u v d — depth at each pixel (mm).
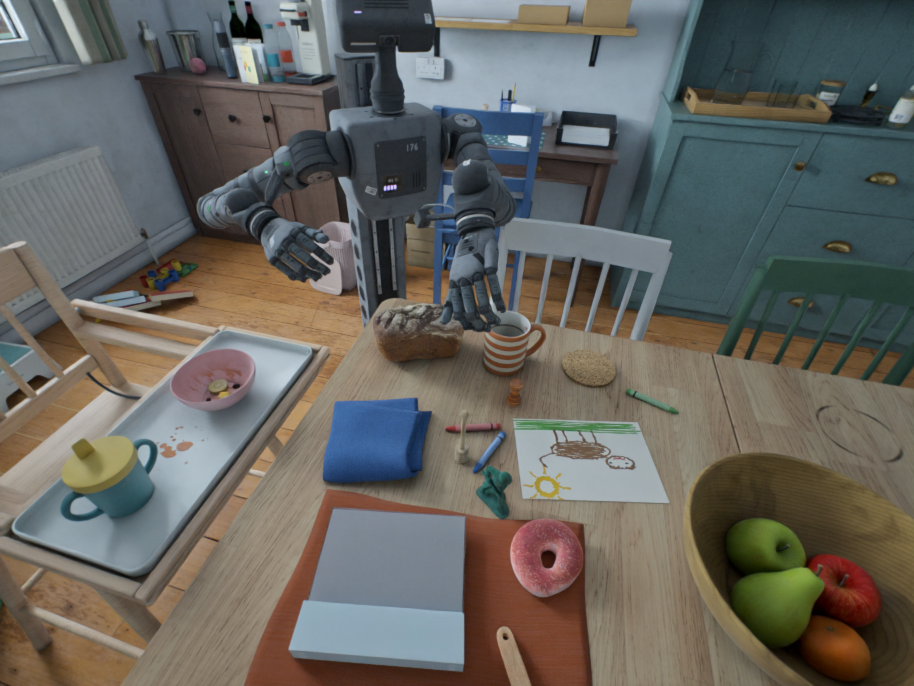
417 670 470
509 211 858
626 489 640
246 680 460
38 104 1891
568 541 553
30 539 551
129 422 704
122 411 973
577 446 697
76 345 1990
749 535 520
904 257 1784
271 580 536
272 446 1072
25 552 543
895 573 499
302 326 2130
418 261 2557
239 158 2364
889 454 698
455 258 661
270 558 556
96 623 1151
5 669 1073
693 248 1992
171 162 2498
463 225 664
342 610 487
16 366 1709
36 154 1918
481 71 2164
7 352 1750
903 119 1537
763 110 1618
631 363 852
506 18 2007
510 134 1607
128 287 2358
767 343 2098
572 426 728
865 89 1806
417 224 744
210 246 2723
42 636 1080
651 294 1035
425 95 2300
